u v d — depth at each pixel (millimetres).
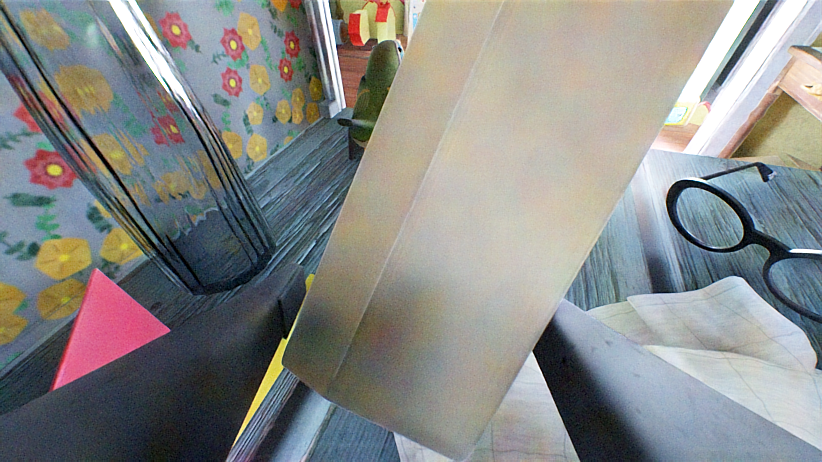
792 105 1265
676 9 57
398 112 67
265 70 327
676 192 247
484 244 68
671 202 253
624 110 61
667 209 258
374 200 70
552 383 73
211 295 227
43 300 204
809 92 994
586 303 212
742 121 1341
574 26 59
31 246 193
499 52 61
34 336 204
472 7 61
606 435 54
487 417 74
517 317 69
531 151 64
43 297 204
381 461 153
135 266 249
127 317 143
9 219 181
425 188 67
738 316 193
